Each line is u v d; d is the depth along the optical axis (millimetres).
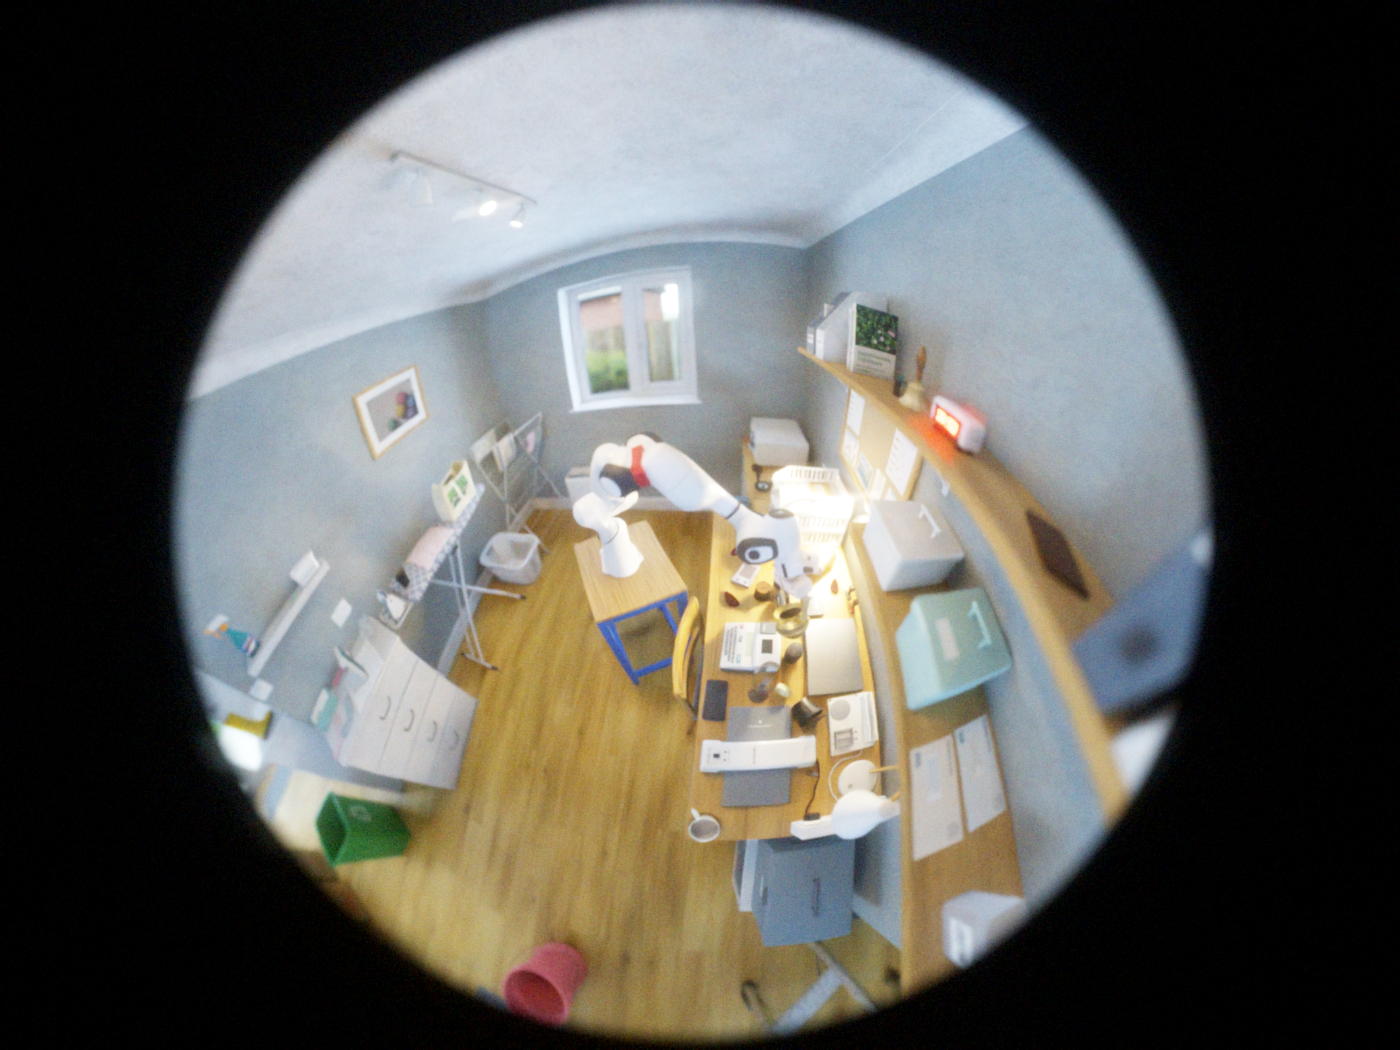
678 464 719
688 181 539
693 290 1577
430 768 660
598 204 651
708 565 2290
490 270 1036
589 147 251
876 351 669
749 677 911
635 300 1783
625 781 1086
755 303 1599
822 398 1601
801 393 2003
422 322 981
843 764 598
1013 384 250
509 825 698
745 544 772
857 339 660
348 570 724
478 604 1984
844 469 1350
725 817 518
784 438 1842
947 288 334
